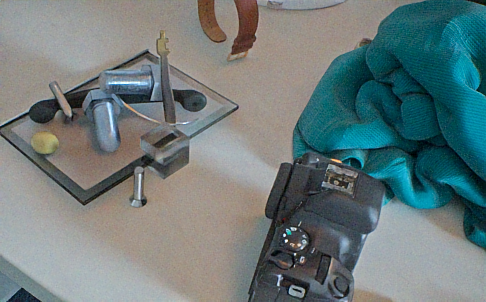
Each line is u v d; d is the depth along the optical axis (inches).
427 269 18.04
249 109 21.78
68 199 18.72
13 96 21.34
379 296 17.35
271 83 22.74
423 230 18.94
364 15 25.89
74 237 17.87
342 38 24.77
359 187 14.84
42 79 21.99
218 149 20.46
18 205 18.44
